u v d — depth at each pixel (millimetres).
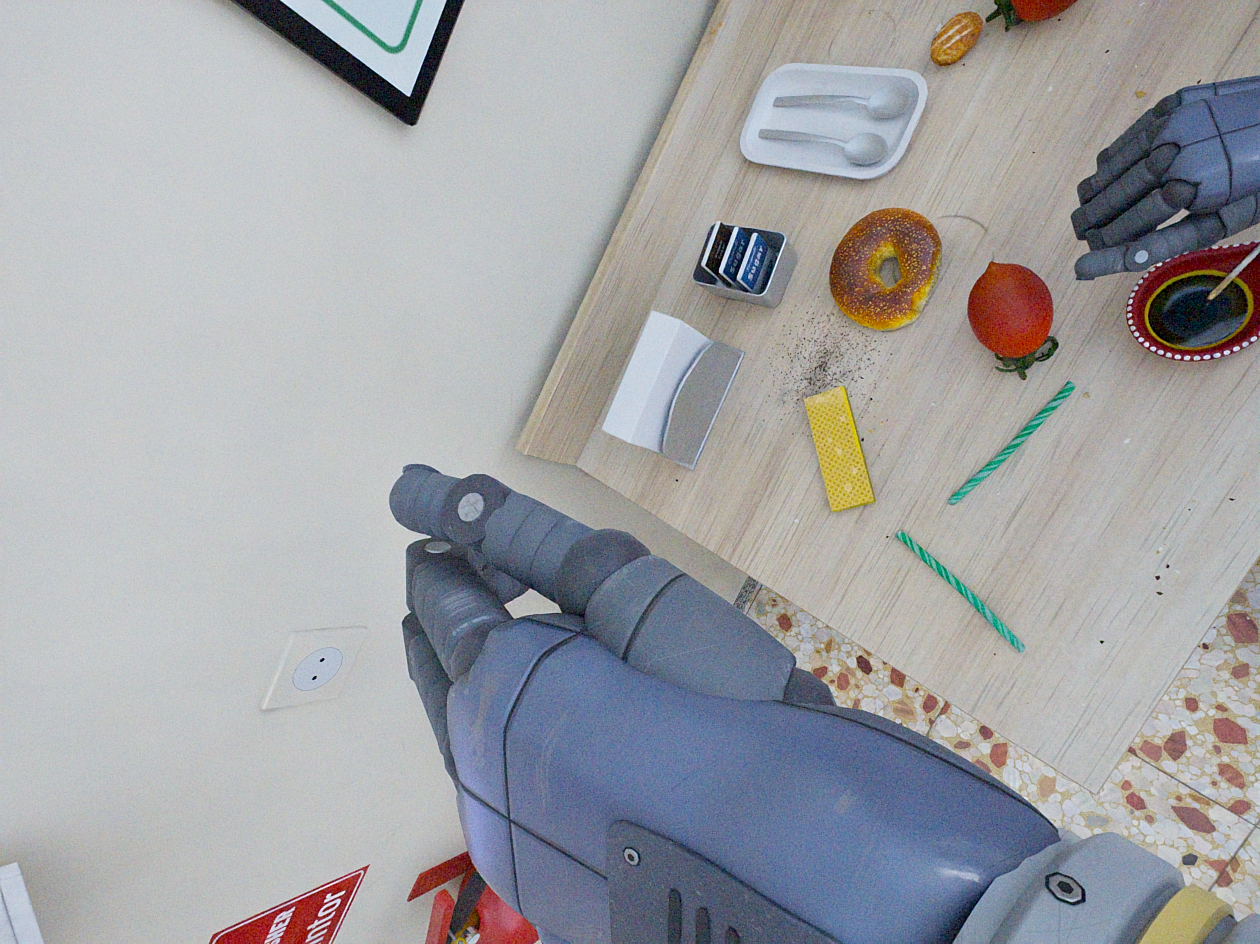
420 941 1131
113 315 418
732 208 702
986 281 507
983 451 552
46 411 415
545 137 591
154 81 383
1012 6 557
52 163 368
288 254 477
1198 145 371
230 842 697
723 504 670
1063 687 505
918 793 94
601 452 756
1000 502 541
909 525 576
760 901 92
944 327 578
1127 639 488
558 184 625
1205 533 473
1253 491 462
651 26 622
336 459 582
